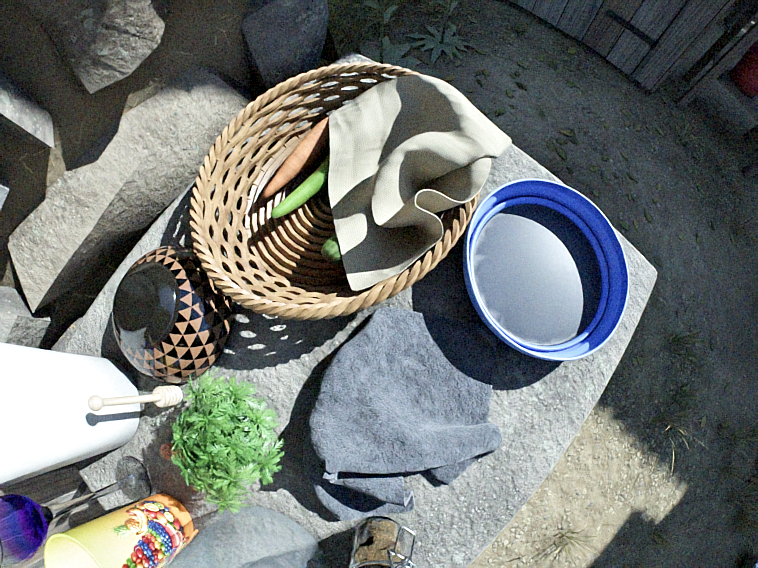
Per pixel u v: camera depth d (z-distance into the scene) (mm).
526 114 1015
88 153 238
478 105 1020
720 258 887
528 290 285
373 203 260
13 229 202
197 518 238
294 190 286
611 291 276
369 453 218
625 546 660
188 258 262
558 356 256
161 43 226
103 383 221
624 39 942
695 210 936
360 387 255
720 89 1165
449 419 259
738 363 786
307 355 277
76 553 141
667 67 897
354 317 285
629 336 279
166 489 244
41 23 122
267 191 289
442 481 245
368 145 292
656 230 910
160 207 333
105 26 154
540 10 1113
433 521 241
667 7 693
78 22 137
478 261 294
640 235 905
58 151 207
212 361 267
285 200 278
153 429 259
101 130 237
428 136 253
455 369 270
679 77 1150
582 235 301
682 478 702
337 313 226
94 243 269
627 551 655
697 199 949
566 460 746
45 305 272
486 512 242
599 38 1028
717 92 1152
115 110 236
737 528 622
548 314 280
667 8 696
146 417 261
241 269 296
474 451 225
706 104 1110
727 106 1127
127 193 274
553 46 1133
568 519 701
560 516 705
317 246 294
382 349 266
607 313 269
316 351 278
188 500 242
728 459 700
